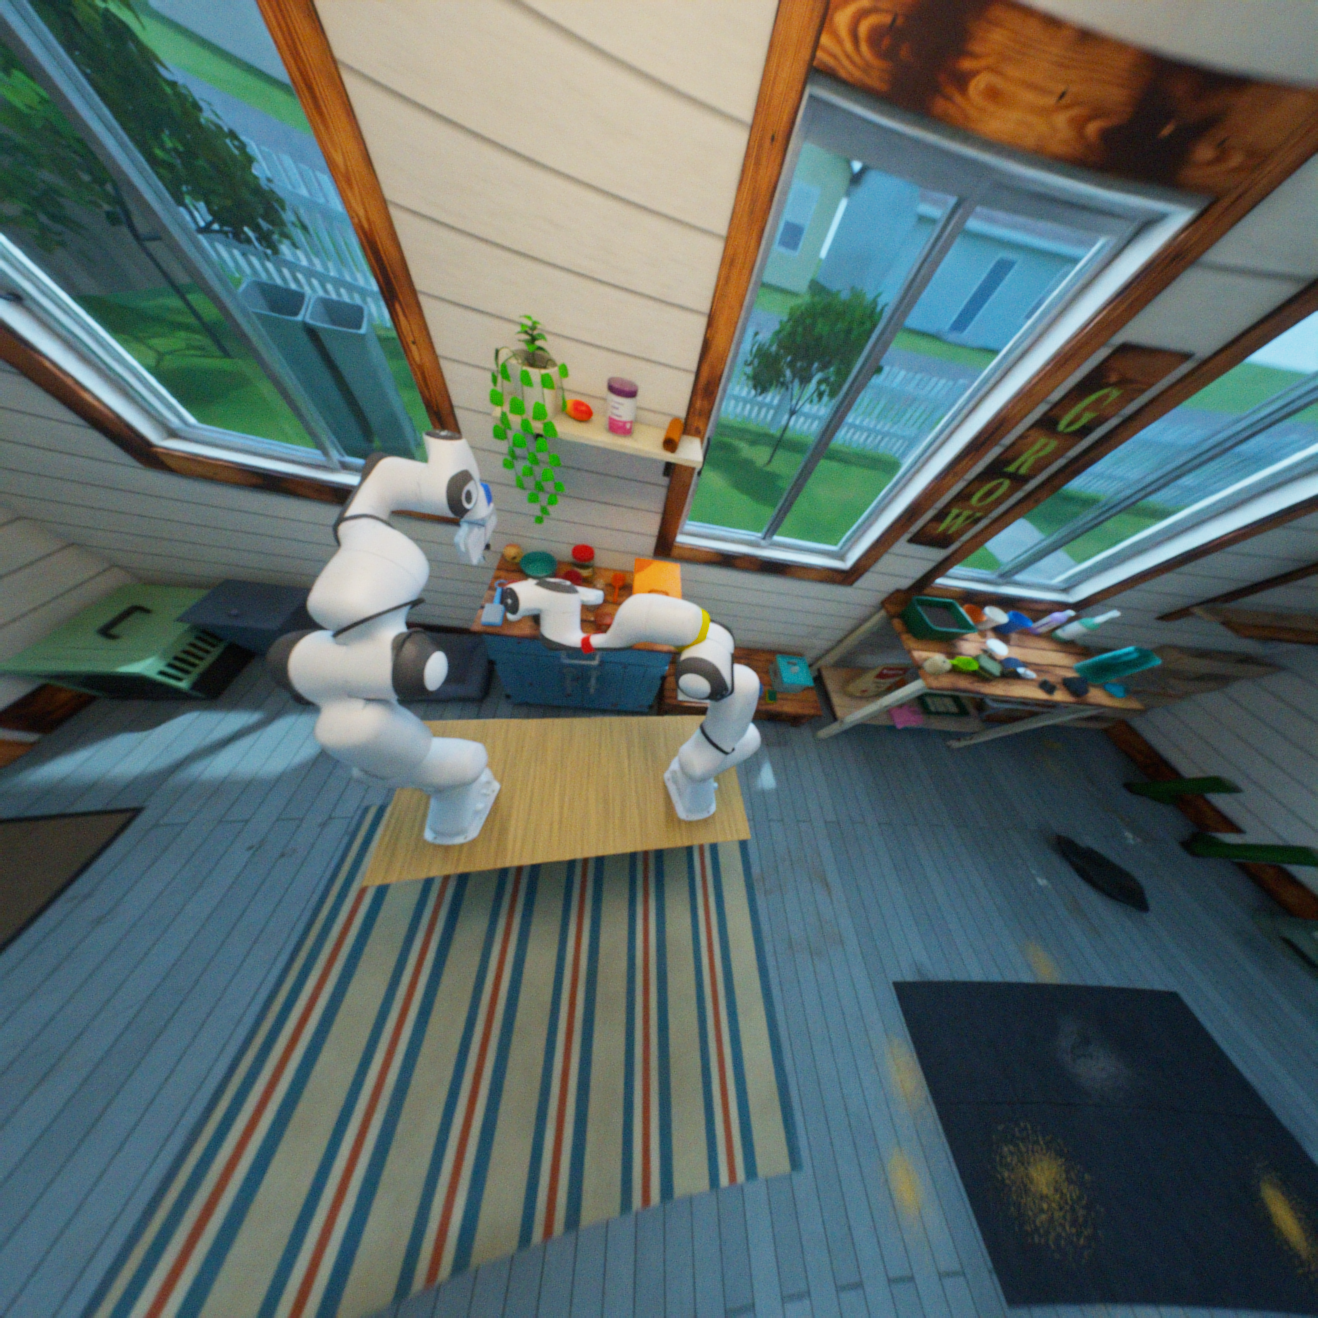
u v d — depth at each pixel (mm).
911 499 1250
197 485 1218
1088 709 1722
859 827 1868
